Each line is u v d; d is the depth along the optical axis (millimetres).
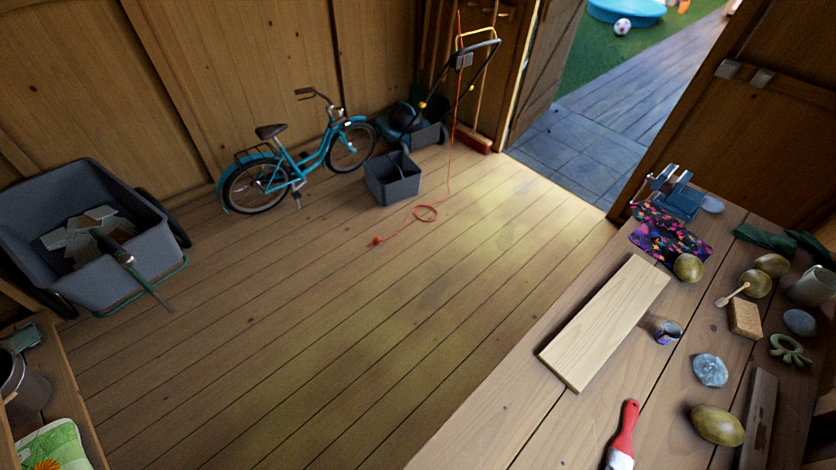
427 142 2761
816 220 1692
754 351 906
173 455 1400
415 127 2719
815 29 1415
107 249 1021
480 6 2325
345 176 2583
